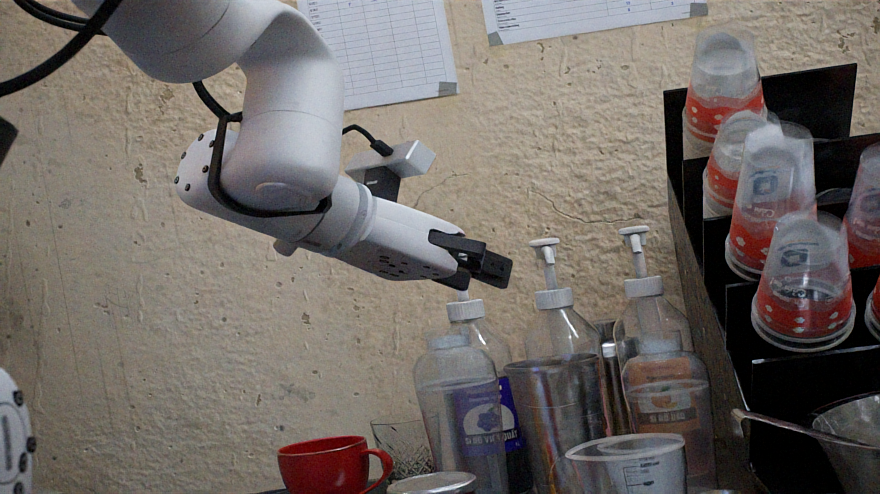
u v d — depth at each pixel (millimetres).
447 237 989
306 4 1639
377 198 965
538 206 1614
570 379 1160
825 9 1579
